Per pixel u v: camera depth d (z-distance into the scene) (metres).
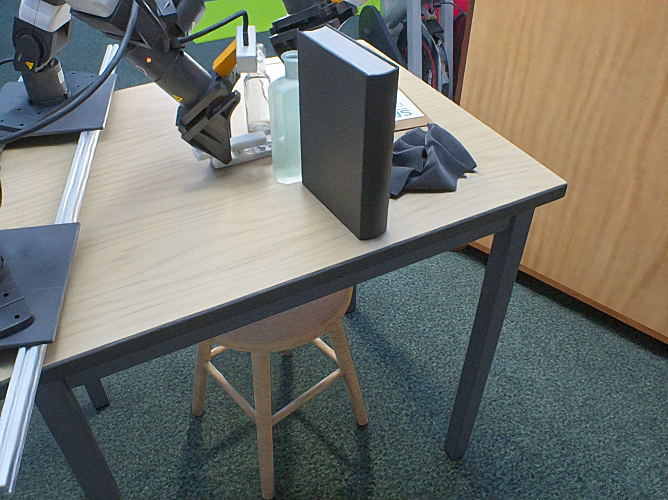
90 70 2.926
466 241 0.893
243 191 0.846
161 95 1.069
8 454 0.513
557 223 1.572
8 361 0.616
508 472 1.338
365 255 0.749
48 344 0.634
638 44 1.219
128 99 1.058
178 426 1.425
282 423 1.434
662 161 1.306
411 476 1.332
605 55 1.276
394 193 0.828
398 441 1.399
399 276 1.823
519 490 1.306
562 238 1.584
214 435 1.408
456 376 1.541
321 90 0.715
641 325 1.550
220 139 0.847
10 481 0.506
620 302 1.560
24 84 0.950
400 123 0.987
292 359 1.581
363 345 1.618
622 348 1.610
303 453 1.374
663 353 1.596
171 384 1.518
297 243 0.762
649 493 1.296
